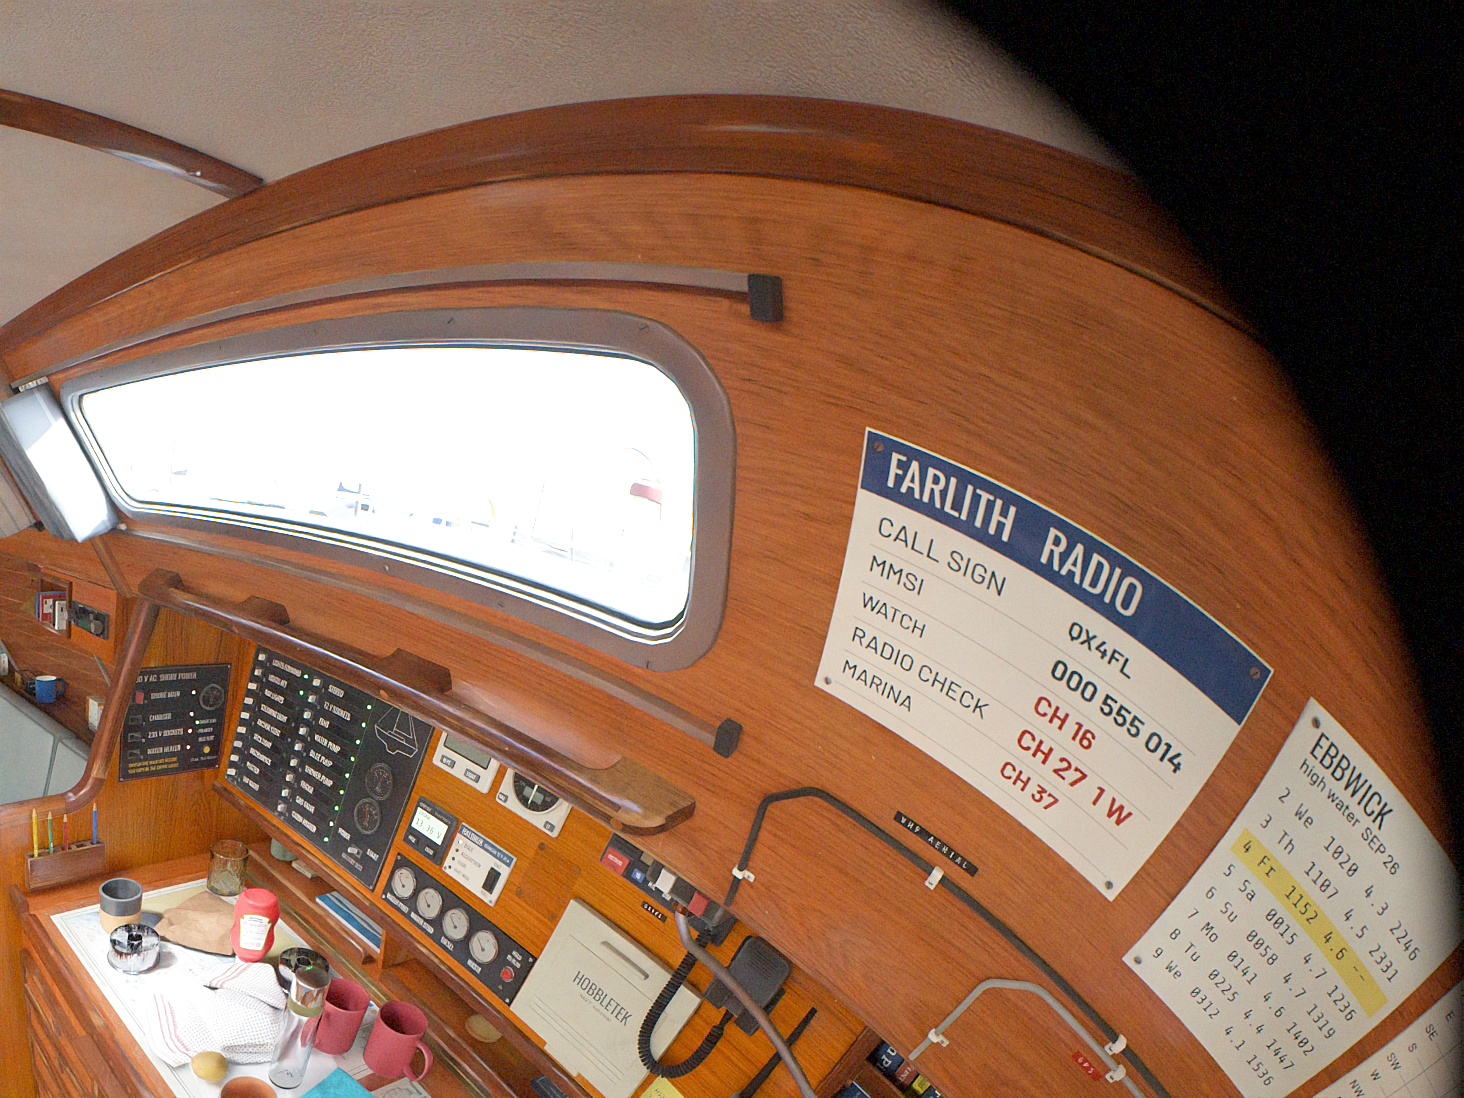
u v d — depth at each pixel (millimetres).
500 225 176
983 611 134
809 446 159
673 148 81
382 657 623
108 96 147
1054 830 152
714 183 85
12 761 2194
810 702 260
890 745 226
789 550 210
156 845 1451
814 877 331
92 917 1310
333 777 1116
